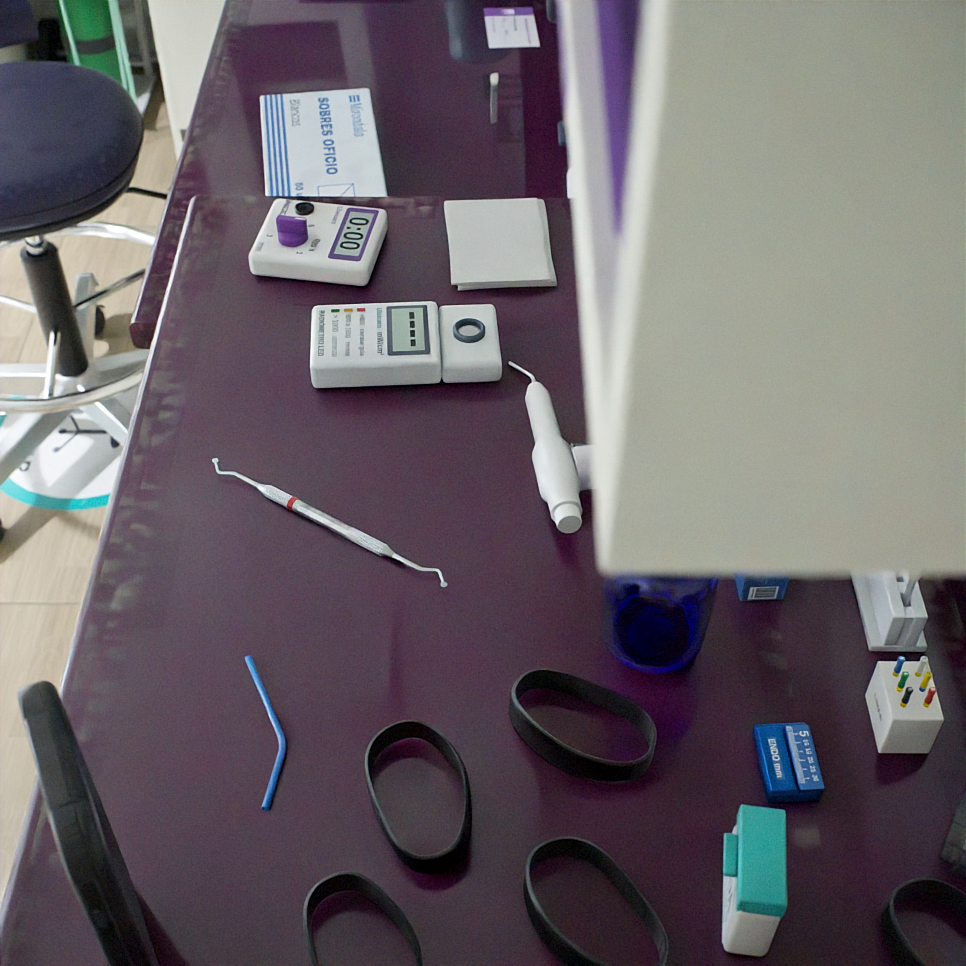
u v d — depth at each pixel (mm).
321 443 805
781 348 180
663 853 619
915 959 565
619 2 281
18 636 1823
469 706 675
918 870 614
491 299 903
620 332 189
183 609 717
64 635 1825
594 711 673
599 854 606
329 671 689
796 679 688
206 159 1289
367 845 621
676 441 193
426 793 640
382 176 1210
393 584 730
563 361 859
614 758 654
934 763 653
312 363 824
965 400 187
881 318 177
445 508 769
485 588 728
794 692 682
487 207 964
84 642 701
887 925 585
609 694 665
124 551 745
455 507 770
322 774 647
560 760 642
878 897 604
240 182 1262
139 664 692
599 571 737
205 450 801
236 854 617
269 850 619
